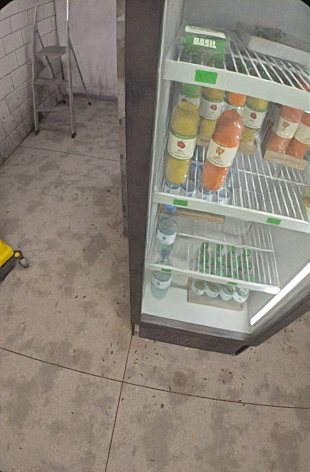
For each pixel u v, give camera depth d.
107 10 2.134
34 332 1.207
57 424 0.975
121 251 1.564
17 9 1.607
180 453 0.955
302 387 1.149
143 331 1.109
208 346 1.125
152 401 1.076
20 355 1.130
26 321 1.235
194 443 0.983
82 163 2.078
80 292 1.369
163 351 1.219
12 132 2.056
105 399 1.062
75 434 0.961
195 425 1.028
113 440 0.965
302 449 0.964
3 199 1.746
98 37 2.346
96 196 1.847
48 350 1.163
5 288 1.331
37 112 2.233
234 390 1.130
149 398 1.083
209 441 0.990
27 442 0.910
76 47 2.446
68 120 2.517
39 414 0.988
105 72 2.628
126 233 1.613
